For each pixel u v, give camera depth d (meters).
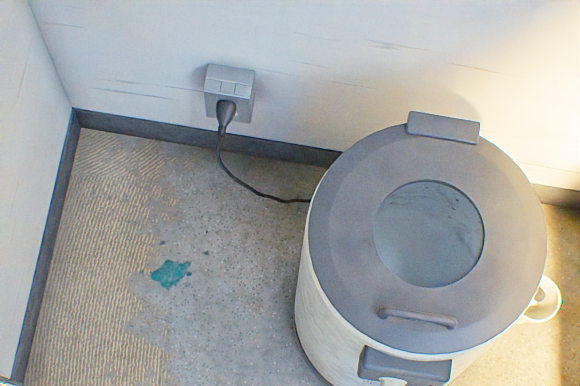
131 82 2.068
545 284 2.056
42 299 2.238
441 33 1.688
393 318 1.621
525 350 2.236
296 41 1.794
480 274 1.639
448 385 2.130
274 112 2.093
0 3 1.669
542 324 2.250
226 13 1.741
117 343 2.222
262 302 2.249
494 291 1.634
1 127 1.779
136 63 1.981
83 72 2.060
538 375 2.224
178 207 2.296
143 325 2.232
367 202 1.663
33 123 1.967
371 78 1.880
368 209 1.661
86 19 1.843
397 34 1.714
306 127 2.138
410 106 1.964
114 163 2.316
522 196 1.674
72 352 2.215
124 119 2.245
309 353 2.089
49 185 2.158
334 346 1.824
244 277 2.261
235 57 1.889
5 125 1.799
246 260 2.270
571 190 2.218
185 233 2.282
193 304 2.245
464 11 1.612
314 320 1.834
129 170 2.313
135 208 2.293
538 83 1.795
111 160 2.318
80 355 2.214
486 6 1.589
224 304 2.247
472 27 1.654
